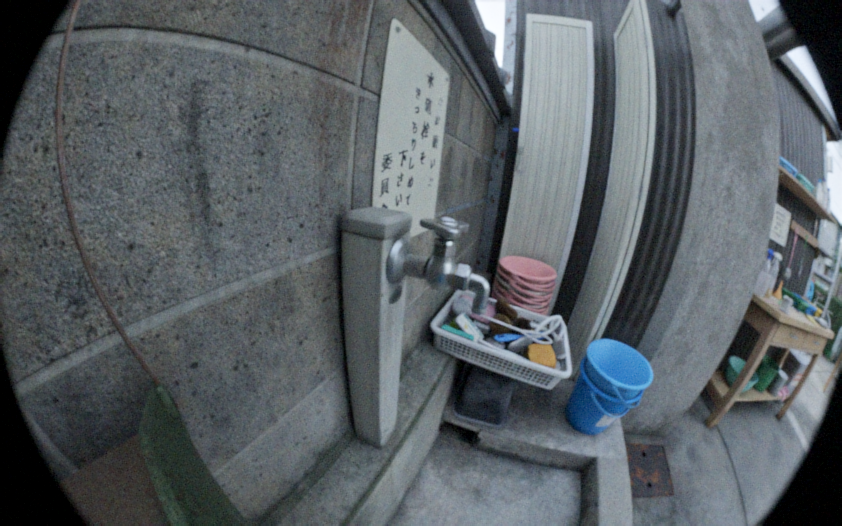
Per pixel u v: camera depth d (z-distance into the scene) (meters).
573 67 0.842
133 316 0.092
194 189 0.129
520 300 0.973
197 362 0.144
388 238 0.265
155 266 0.109
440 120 0.495
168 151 0.102
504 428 0.719
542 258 1.139
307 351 0.280
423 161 0.466
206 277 0.151
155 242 0.107
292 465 0.263
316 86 0.204
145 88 0.069
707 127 0.414
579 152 0.949
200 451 0.131
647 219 0.948
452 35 0.407
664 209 0.886
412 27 0.309
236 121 0.144
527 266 1.157
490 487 0.585
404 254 0.284
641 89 0.561
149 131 0.084
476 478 0.623
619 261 0.745
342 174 0.279
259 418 0.210
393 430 0.438
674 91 0.684
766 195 0.290
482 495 0.558
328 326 0.313
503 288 1.028
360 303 0.300
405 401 0.529
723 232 0.434
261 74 0.147
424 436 0.599
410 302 0.581
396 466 0.421
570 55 0.825
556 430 0.690
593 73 0.806
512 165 1.198
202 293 0.149
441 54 0.426
